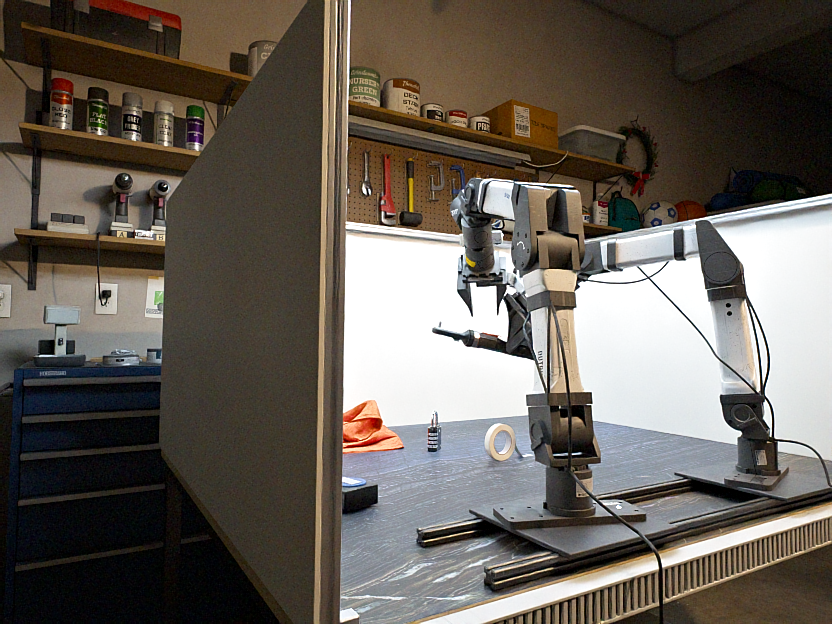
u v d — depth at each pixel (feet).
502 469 3.886
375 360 5.630
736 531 2.714
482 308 6.328
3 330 6.475
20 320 6.559
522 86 10.601
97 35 6.341
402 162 9.050
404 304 5.822
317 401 1.674
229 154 2.763
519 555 2.357
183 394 3.672
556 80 11.053
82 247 6.816
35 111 6.709
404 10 9.352
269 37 8.178
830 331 4.307
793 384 4.515
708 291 3.468
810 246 4.443
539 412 2.646
